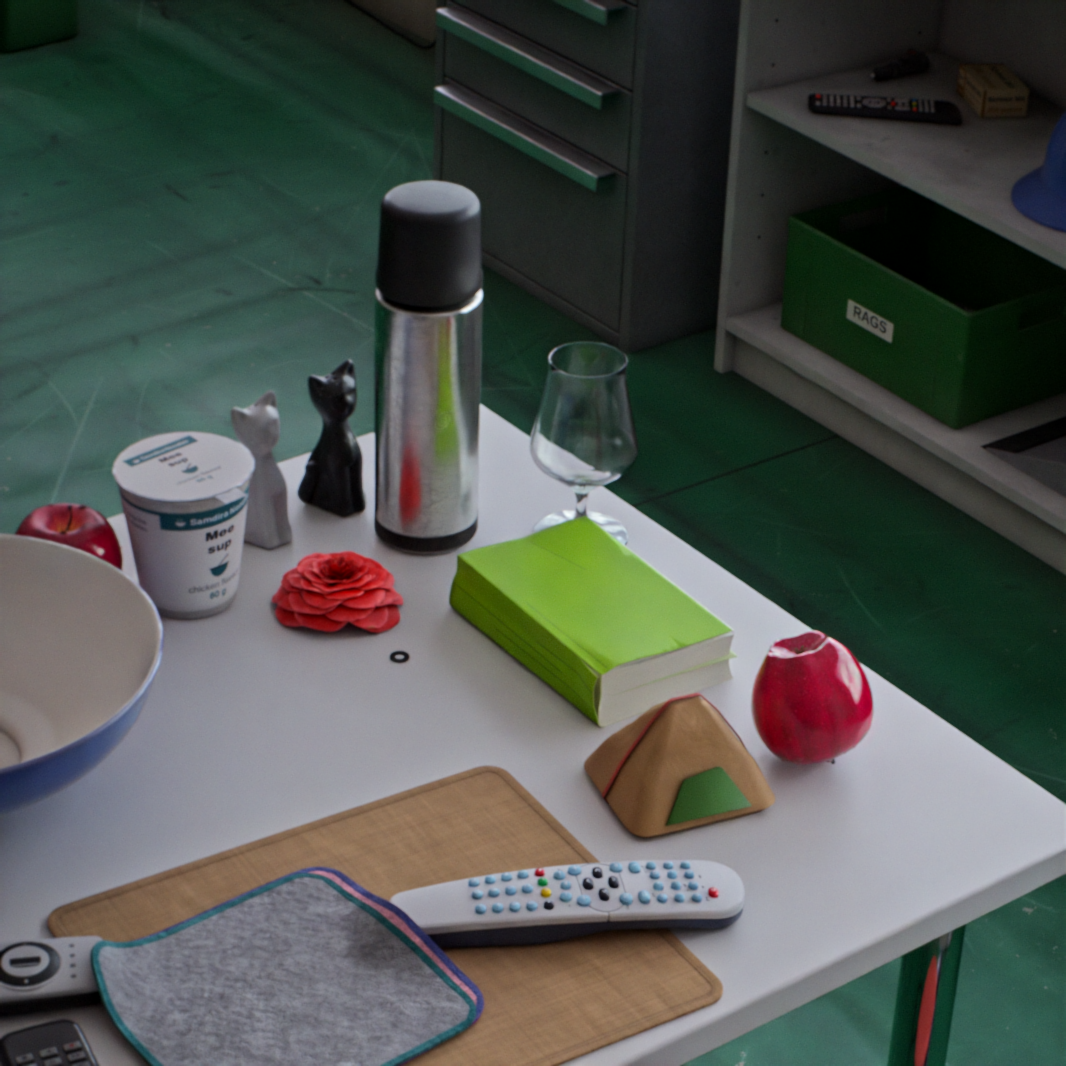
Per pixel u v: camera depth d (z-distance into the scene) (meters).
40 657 1.763
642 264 3.816
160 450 1.859
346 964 1.584
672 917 1.630
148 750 1.753
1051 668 3.308
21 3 4.656
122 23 4.847
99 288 3.944
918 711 1.862
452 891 1.620
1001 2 3.686
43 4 4.688
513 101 3.887
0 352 3.761
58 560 1.767
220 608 1.888
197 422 3.633
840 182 3.823
